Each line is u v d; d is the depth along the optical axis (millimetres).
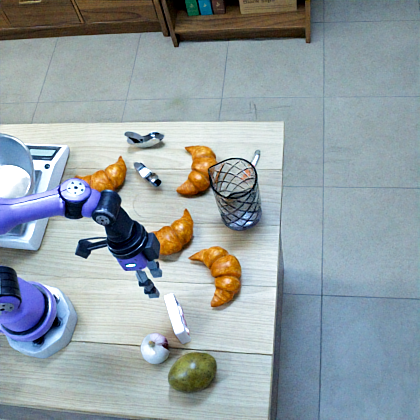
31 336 1080
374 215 2122
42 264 1264
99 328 1171
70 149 1405
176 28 2602
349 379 1860
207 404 1064
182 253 1221
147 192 1308
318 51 2542
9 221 821
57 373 1139
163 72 2631
